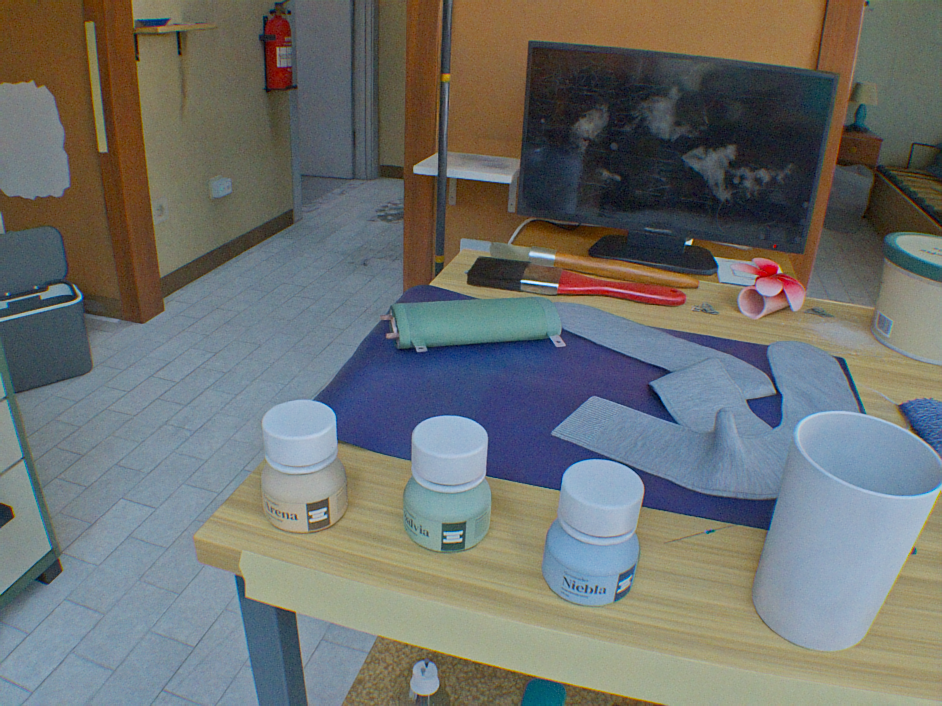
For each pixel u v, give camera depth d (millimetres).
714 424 512
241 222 3019
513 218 1867
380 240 3261
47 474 1611
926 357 625
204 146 2671
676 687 336
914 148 4043
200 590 1327
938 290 596
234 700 1111
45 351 1930
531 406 532
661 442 490
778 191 1454
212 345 2255
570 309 694
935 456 309
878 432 339
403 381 552
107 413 1867
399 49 4028
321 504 391
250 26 2801
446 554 389
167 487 1603
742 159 1450
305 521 391
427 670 637
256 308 2527
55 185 2255
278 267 2904
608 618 350
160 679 1134
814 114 1370
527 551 394
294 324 2420
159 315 2444
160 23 2146
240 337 2315
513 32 1670
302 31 3961
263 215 3183
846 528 295
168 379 2048
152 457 1703
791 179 1436
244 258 2987
